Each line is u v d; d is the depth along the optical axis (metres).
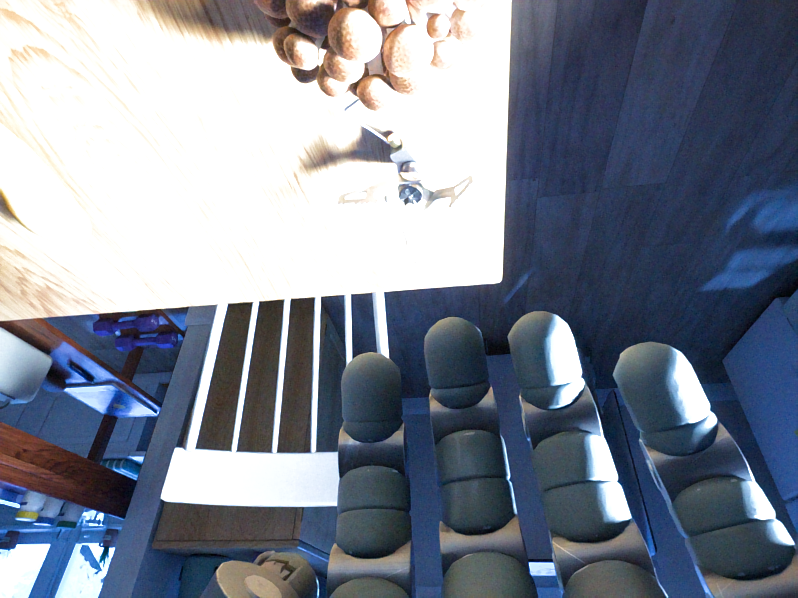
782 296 1.785
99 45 0.321
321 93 0.346
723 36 1.023
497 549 0.107
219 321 0.904
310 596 0.111
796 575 0.077
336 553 0.109
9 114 0.365
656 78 1.100
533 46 1.046
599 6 0.977
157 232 0.470
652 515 2.115
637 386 0.094
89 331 2.093
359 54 0.217
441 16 0.216
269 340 1.773
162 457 1.558
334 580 0.104
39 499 1.240
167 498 0.781
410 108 0.354
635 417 0.096
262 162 0.398
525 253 1.613
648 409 0.093
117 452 2.173
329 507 1.671
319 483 0.802
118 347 1.844
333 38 0.215
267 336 1.785
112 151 0.391
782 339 1.697
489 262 0.499
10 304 0.581
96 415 2.320
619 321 1.946
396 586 0.101
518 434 1.800
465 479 0.116
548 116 1.186
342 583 0.104
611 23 1.004
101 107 0.359
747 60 1.064
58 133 0.378
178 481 0.797
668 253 1.598
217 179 0.414
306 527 1.416
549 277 1.717
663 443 0.092
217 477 0.812
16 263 0.515
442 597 0.104
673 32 1.017
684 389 0.091
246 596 0.089
